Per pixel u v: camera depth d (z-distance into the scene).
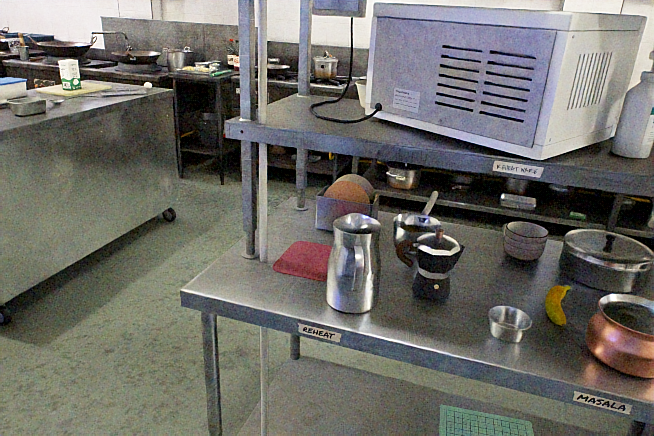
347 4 1.315
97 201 2.815
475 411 1.738
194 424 1.919
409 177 3.864
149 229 3.460
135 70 4.271
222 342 2.376
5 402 1.978
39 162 2.408
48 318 2.487
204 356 1.271
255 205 1.292
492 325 1.055
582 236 1.347
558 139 0.964
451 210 4.023
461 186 3.909
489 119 0.999
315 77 4.022
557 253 1.440
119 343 2.336
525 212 3.593
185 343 2.358
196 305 1.178
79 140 2.618
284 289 1.199
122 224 3.044
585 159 1.016
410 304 1.164
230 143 4.529
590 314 1.159
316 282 1.235
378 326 1.080
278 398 1.758
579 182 0.978
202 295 1.161
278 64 4.427
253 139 1.175
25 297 2.645
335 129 1.154
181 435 1.869
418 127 1.141
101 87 3.147
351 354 2.338
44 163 2.436
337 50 4.354
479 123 1.017
